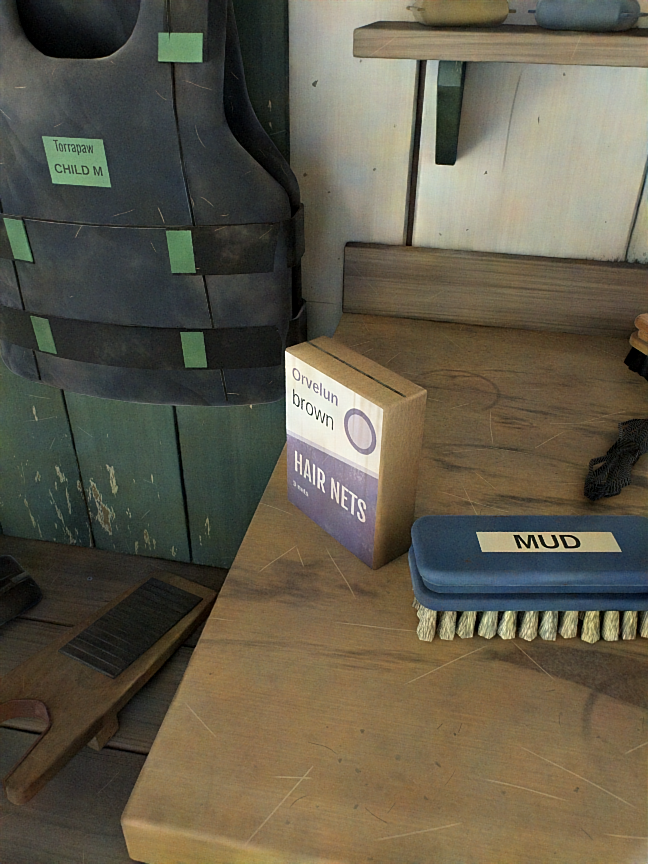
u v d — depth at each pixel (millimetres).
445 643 363
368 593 392
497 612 361
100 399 846
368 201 682
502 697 336
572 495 471
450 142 590
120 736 746
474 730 321
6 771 711
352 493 395
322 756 309
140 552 971
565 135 619
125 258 596
